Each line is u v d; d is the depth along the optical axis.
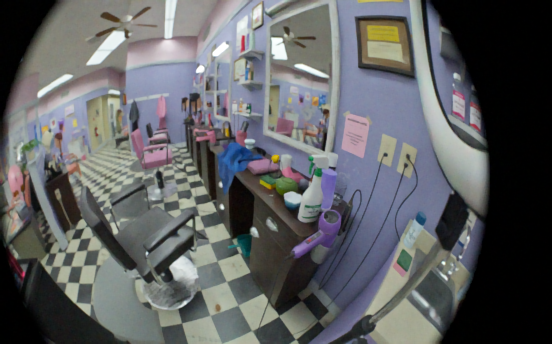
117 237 0.821
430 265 0.062
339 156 0.786
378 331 0.156
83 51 1.610
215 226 1.804
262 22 1.049
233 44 1.664
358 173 0.684
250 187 0.907
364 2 0.288
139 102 3.557
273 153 1.382
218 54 2.130
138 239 0.847
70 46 1.012
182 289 1.048
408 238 0.345
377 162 0.567
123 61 3.804
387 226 0.528
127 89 3.211
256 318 0.904
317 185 0.586
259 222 0.947
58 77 1.663
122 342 0.494
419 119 0.309
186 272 1.203
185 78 3.931
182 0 1.603
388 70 0.371
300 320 0.854
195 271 1.236
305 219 0.636
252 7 1.110
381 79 0.434
